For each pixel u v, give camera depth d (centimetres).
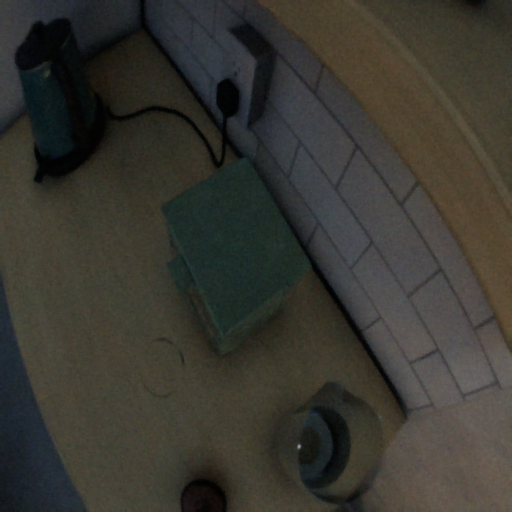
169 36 62.4
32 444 103.1
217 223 38.7
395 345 44.2
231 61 41.6
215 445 42.5
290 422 36.9
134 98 61.6
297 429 31.1
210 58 52.9
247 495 40.5
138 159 56.5
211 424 43.5
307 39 7.7
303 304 51.7
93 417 40.6
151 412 42.7
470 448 36.4
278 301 41.5
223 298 35.7
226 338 37.5
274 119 46.1
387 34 5.7
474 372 30.8
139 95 62.0
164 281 49.7
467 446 36.9
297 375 47.7
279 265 38.0
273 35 37.4
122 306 47.3
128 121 59.3
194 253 37.0
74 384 41.6
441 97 5.3
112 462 38.8
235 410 44.7
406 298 38.2
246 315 35.5
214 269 36.7
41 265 46.8
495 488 33.7
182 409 43.6
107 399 42.1
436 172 6.2
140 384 43.8
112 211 52.3
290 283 37.6
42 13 46.2
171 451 41.2
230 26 43.6
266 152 52.1
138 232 51.8
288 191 51.7
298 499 41.1
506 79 6.5
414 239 33.2
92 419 40.5
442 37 6.2
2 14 41.0
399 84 6.1
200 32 51.4
